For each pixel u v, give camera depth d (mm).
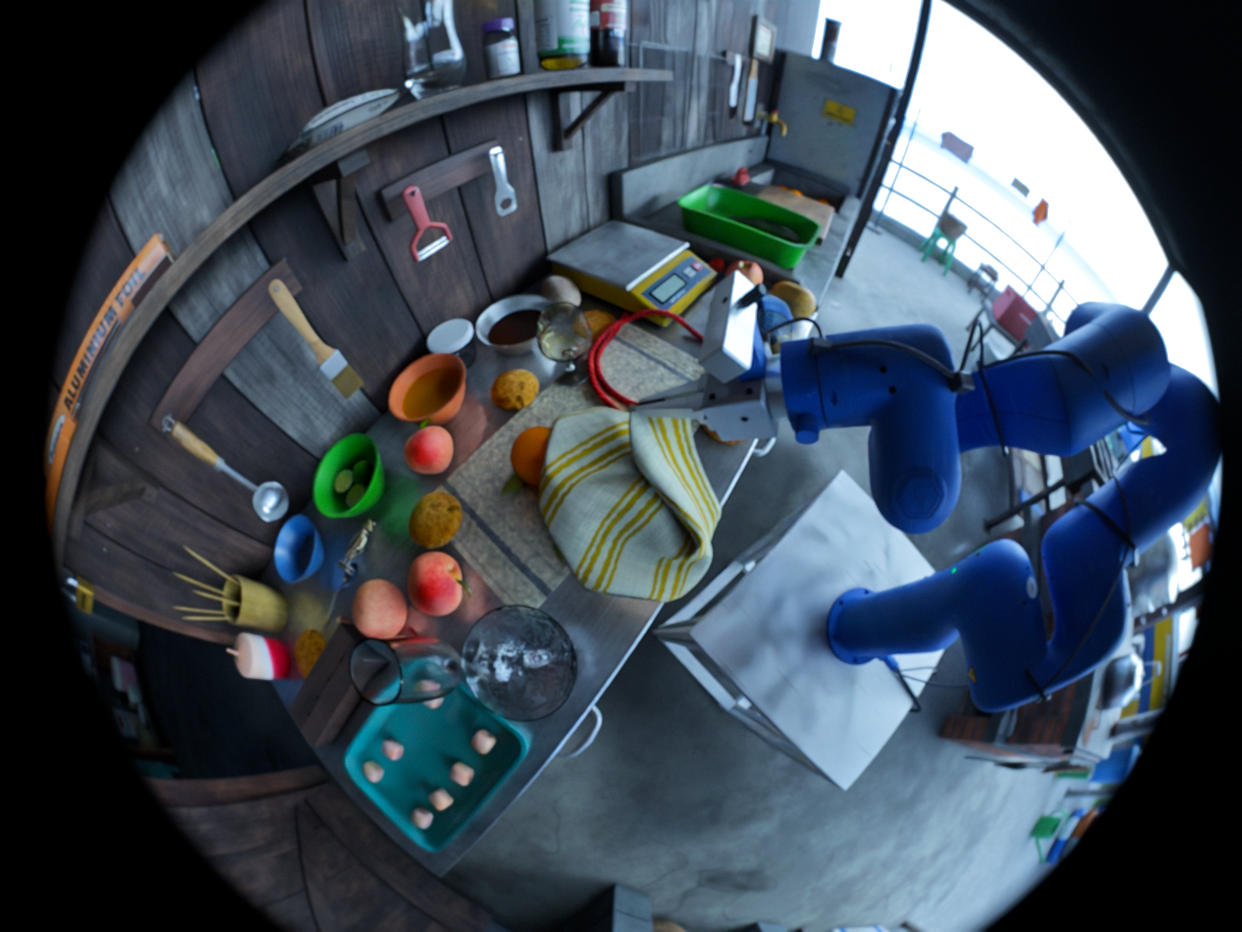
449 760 291
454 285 541
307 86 112
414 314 501
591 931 376
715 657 425
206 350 189
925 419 177
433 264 477
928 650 260
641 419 378
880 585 463
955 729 731
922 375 174
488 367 587
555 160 537
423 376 525
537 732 324
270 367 306
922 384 175
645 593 399
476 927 335
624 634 387
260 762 565
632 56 445
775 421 274
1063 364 106
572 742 915
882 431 203
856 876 495
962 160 1604
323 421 432
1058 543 142
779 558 492
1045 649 126
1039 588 699
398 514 451
